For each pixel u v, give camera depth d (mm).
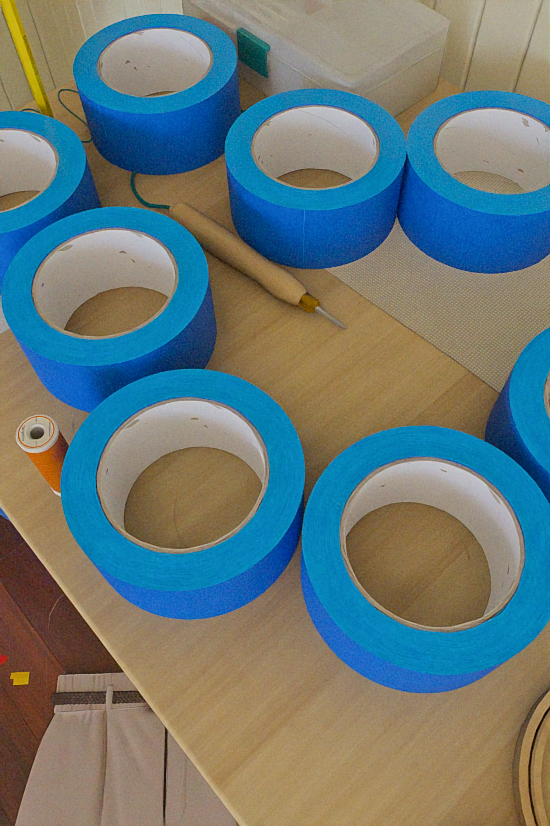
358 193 407
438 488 342
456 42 537
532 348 350
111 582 319
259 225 428
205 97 455
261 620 334
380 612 285
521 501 309
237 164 422
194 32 491
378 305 428
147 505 365
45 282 390
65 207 411
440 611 335
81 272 415
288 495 312
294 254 435
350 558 349
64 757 980
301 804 295
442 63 559
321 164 487
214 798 950
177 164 485
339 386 400
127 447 345
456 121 444
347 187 409
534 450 321
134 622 335
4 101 1163
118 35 491
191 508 364
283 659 325
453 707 313
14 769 985
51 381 379
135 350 354
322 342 416
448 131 446
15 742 1003
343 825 291
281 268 427
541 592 288
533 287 433
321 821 292
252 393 340
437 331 418
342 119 451
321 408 393
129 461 355
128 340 357
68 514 310
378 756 304
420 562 347
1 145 452
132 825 937
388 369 406
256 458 352
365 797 296
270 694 317
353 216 411
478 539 350
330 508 309
